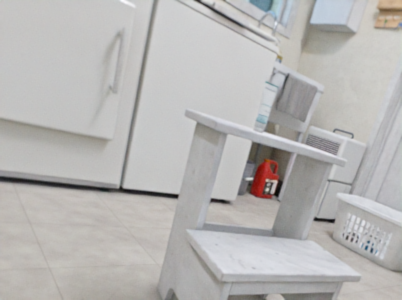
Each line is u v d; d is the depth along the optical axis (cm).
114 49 138.6
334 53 271.8
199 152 84.0
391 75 237.3
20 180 146.4
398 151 245.7
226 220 183.9
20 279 85.6
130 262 110.4
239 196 246.8
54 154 144.6
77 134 146.8
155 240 132.1
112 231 127.7
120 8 134.1
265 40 191.7
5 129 131.2
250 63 184.3
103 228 127.7
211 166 78.3
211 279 74.3
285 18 275.7
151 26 149.9
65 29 126.5
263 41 183.1
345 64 264.3
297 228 103.8
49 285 87.0
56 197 141.3
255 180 261.9
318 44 283.3
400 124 243.5
